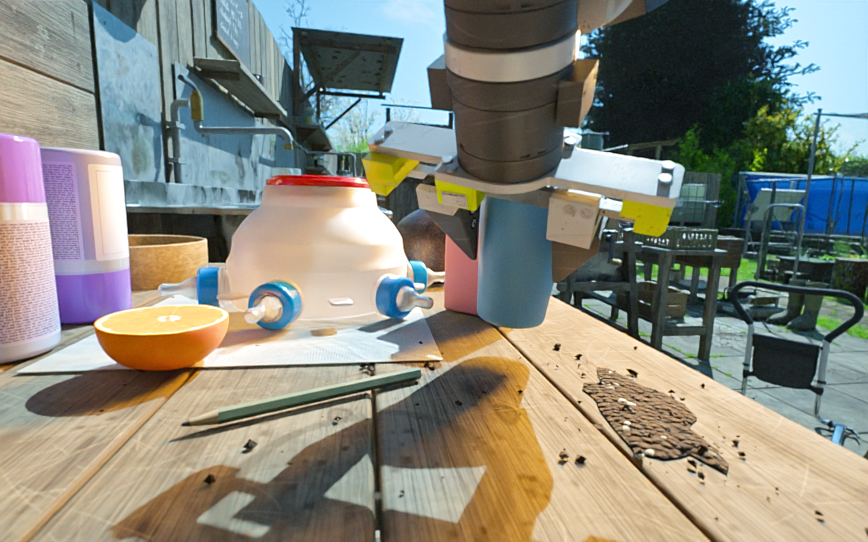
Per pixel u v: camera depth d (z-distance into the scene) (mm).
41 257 294
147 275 510
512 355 329
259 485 173
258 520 155
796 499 174
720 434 223
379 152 248
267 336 350
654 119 19146
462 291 441
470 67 174
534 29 160
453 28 172
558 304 505
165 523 152
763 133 13447
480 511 162
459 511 161
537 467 190
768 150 13111
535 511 163
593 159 215
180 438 205
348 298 389
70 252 359
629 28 19289
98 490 168
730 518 162
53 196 350
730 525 159
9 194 273
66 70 693
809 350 1895
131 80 1045
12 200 275
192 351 262
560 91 180
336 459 192
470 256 307
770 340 1994
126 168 1024
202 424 209
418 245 598
